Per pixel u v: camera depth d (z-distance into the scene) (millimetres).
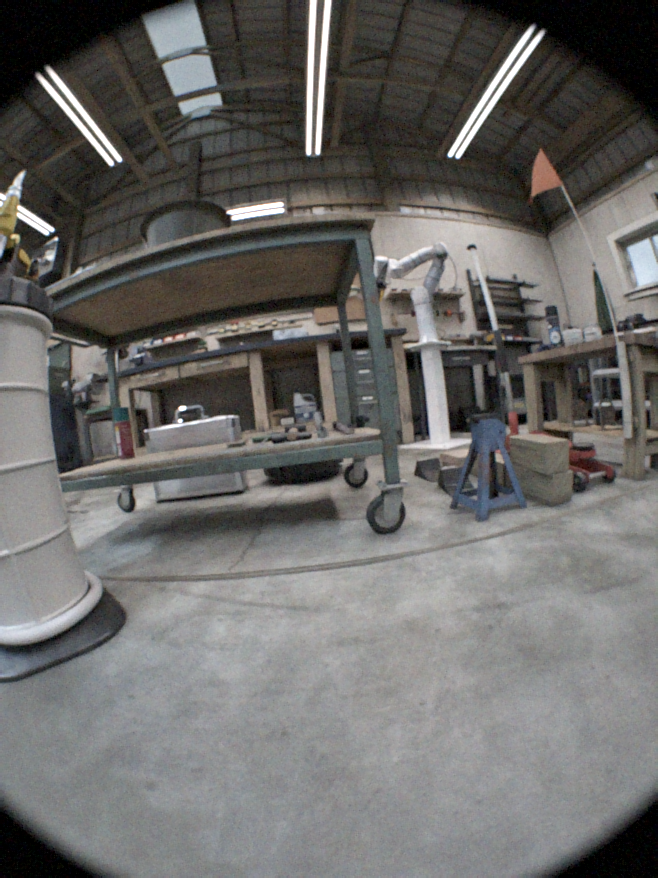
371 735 236
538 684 241
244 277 912
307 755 218
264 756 216
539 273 2984
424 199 2993
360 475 1275
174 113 2456
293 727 256
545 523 648
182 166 2751
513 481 780
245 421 3056
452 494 996
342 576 594
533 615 361
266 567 667
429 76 1744
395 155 2816
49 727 184
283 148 2824
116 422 1052
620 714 145
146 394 2965
